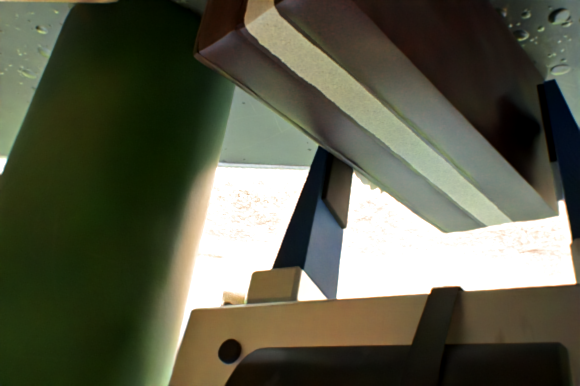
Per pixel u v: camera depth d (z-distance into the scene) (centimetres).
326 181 17.5
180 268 15.9
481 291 10.9
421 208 17.5
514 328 10.1
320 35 10.7
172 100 16.5
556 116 14.6
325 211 17.3
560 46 17.2
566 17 16.0
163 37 17.0
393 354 9.5
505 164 14.2
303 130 14.2
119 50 16.4
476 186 15.6
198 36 12.0
